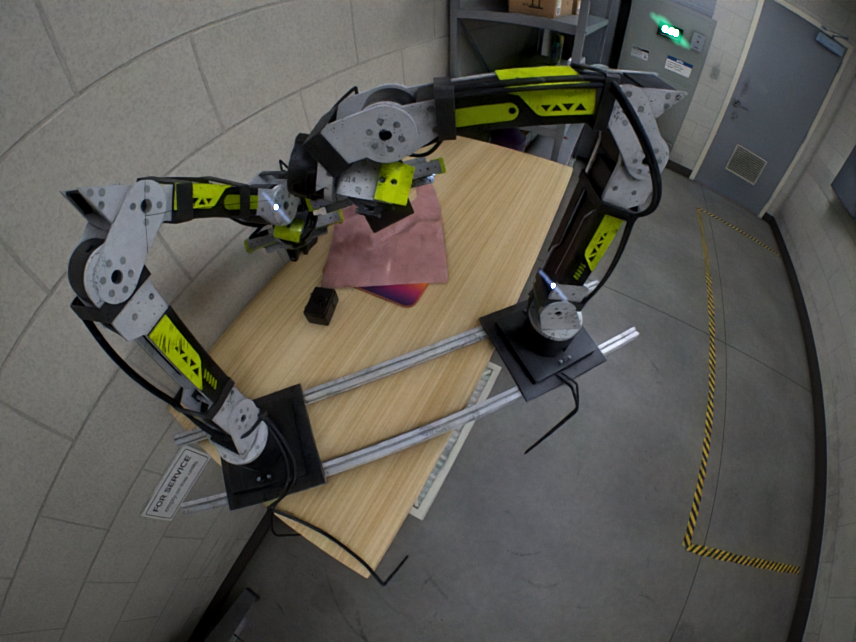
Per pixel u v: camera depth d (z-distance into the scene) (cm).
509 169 97.9
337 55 58.8
